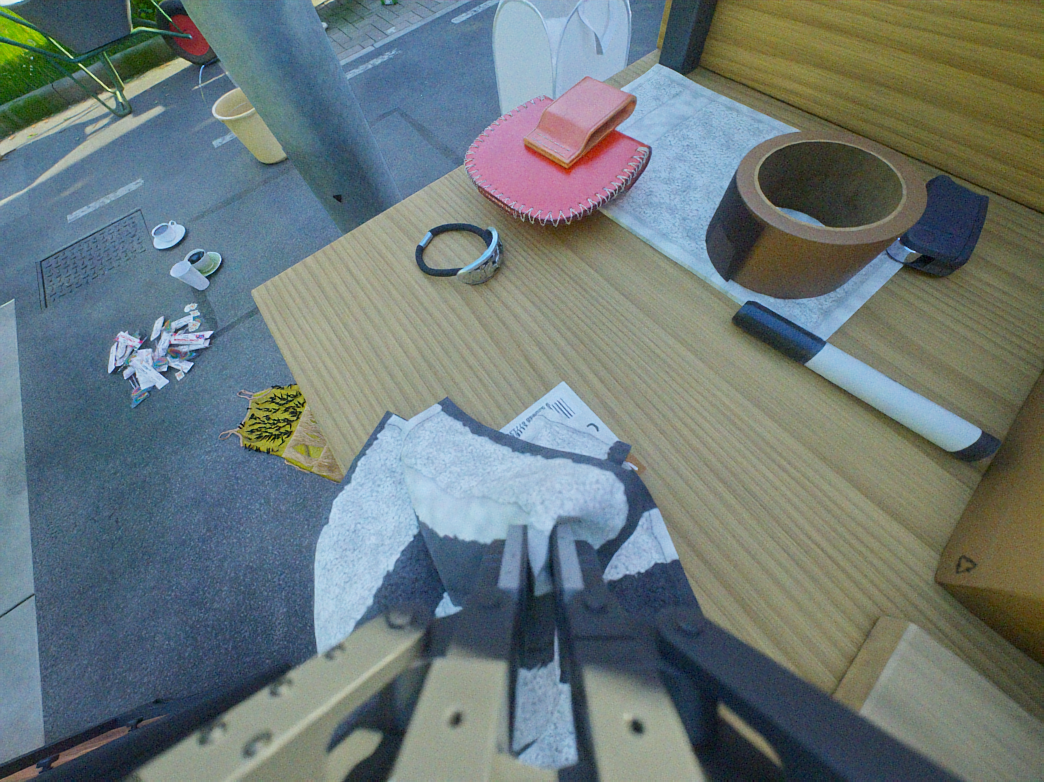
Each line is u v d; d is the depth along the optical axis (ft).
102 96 8.320
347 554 0.603
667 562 0.543
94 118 7.906
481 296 0.869
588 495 0.399
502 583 0.286
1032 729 0.427
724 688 0.190
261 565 3.516
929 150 0.856
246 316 4.910
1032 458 0.536
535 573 0.350
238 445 4.098
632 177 0.828
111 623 3.456
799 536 0.586
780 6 0.914
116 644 3.373
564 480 0.428
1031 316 0.691
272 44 1.422
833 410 0.662
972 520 0.547
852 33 0.843
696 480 0.640
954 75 0.762
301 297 0.938
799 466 0.630
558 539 0.354
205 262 5.240
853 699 0.471
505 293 0.864
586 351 0.773
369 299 0.908
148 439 4.275
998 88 0.729
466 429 0.692
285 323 0.908
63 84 8.108
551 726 0.465
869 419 0.648
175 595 3.494
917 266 0.743
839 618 0.537
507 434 0.655
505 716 0.189
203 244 5.661
